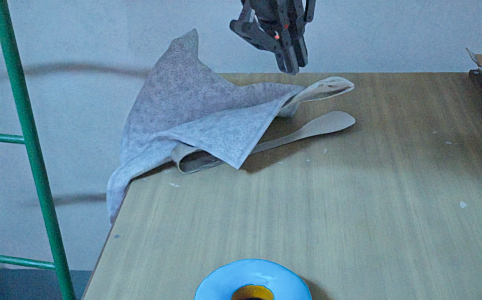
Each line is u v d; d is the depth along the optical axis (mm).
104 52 1224
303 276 582
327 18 1155
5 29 958
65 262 1206
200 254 614
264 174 737
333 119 839
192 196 702
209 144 730
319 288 567
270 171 742
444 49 1168
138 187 722
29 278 1543
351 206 675
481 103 877
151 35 1199
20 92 1013
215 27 1181
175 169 753
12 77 999
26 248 1498
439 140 791
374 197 688
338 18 1153
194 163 759
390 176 723
